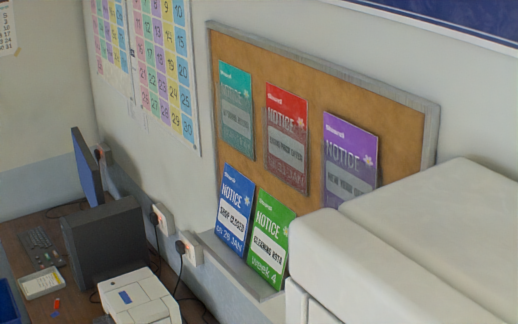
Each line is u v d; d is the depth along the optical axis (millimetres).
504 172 792
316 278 664
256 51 1264
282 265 1355
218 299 1918
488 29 738
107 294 1908
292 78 1175
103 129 2601
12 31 2291
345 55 1032
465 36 777
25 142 2512
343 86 1043
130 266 2191
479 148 823
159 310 1835
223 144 1530
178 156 1866
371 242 639
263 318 1649
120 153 2453
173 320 1873
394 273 586
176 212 2030
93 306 2043
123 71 2105
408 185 751
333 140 1098
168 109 1810
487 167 818
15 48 2328
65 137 2617
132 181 2406
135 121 2149
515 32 700
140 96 2009
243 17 1295
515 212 678
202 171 1730
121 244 2133
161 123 1896
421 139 909
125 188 2534
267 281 1409
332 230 664
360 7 949
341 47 1035
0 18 2239
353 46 1006
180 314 2009
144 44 1848
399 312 547
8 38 2293
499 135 783
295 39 1149
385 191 739
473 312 522
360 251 625
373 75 983
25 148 2522
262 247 1420
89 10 2342
